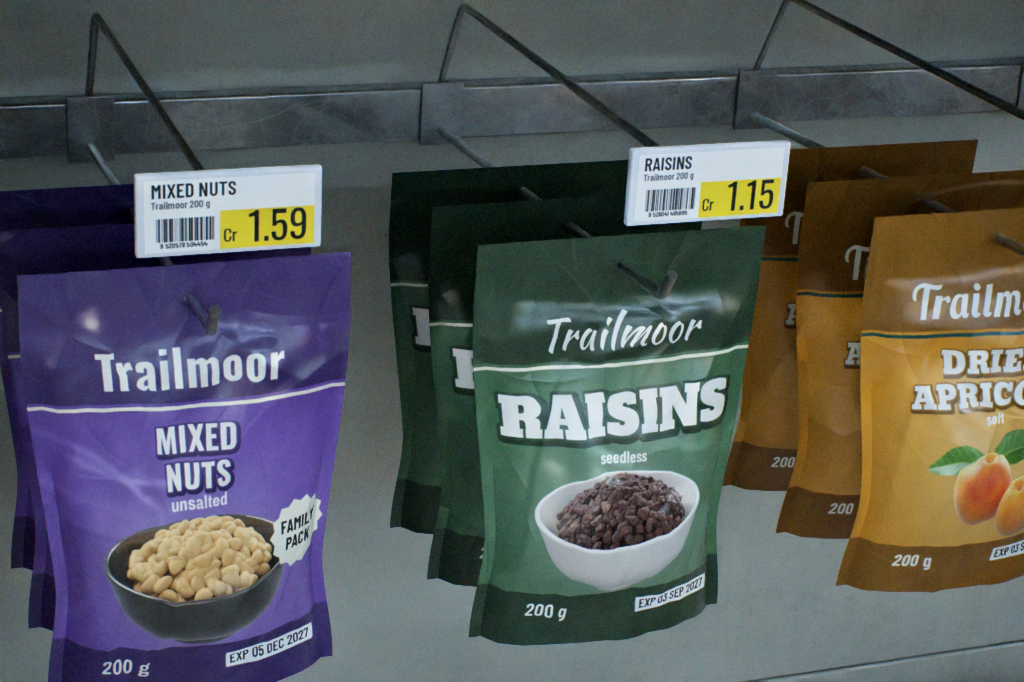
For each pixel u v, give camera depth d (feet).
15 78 3.407
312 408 2.790
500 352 2.872
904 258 3.054
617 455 2.941
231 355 2.720
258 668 2.862
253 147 3.539
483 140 3.741
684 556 3.039
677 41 3.797
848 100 3.908
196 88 3.519
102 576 2.737
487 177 3.226
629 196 2.566
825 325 3.288
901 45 3.965
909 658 4.592
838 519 3.408
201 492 2.735
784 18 3.855
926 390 3.108
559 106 3.706
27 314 2.622
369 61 3.607
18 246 2.805
